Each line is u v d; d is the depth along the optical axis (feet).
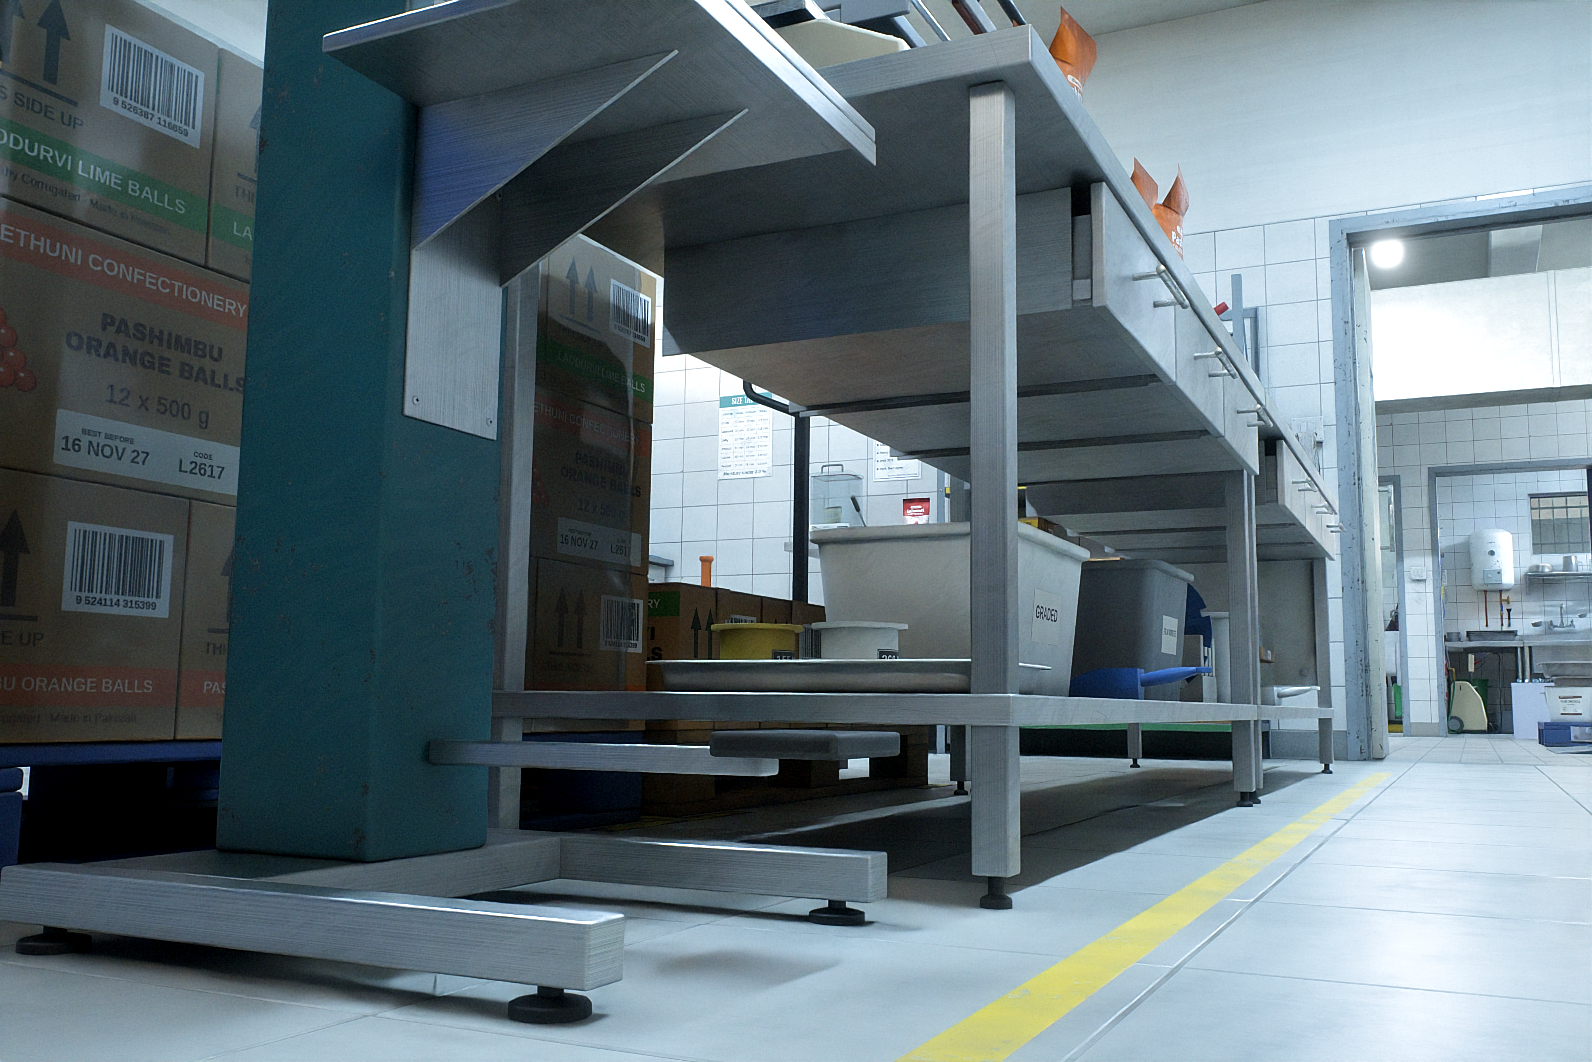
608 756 3.486
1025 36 4.403
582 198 4.013
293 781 3.677
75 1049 2.413
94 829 6.001
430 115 3.802
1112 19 19.873
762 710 4.612
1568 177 17.383
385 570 3.642
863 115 4.801
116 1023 2.610
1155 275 5.674
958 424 7.684
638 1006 2.809
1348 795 10.242
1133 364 6.304
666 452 22.792
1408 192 18.196
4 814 4.103
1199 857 5.800
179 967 3.162
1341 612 17.957
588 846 4.271
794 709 4.561
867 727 9.974
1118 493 10.908
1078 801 9.247
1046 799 9.413
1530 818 8.208
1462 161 17.949
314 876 3.396
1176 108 19.695
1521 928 3.978
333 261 3.832
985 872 4.236
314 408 3.800
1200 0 19.312
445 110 3.780
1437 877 5.190
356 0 3.910
